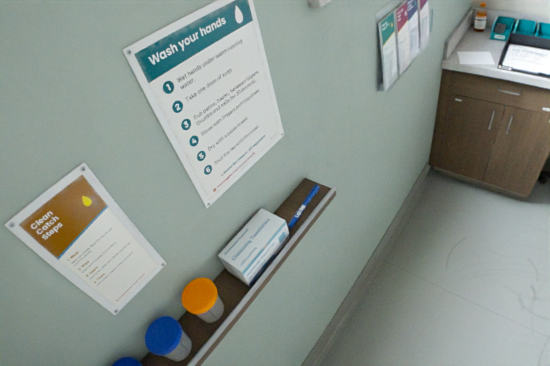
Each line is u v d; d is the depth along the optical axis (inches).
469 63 58.72
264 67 22.23
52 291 15.17
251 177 25.27
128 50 14.50
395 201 66.10
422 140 68.35
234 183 23.88
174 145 18.43
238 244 24.78
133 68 15.05
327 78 29.50
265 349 38.37
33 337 14.87
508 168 67.21
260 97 22.90
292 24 23.26
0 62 10.69
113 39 13.92
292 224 27.53
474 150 70.35
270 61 22.70
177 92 17.43
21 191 12.77
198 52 17.64
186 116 18.42
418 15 42.06
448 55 61.50
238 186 24.36
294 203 29.80
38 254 14.02
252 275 24.23
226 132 21.35
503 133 63.11
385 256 70.23
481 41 64.51
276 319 37.92
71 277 15.72
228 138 21.68
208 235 23.45
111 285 17.88
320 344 56.75
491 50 60.94
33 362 15.14
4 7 10.11
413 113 56.09
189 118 18.63
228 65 19.65
